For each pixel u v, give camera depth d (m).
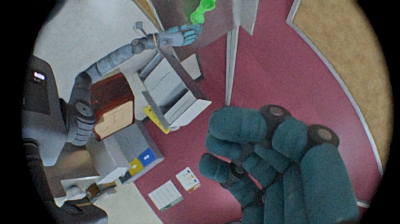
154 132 3.337
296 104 1.016
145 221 2.973
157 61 2.042
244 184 0.093
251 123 0.058
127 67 1.907
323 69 0.601
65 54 1.065
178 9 0.573
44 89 0.221
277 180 0.078
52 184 0.792
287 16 0.587
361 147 0.560
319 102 0.768
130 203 3.078
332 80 0.583
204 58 2.375
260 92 1.452
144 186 3.135
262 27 0.808
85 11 0.905
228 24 0.870
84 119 0.325
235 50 1.261
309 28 0.509
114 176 2.137
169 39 0.576
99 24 1.133
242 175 0.097
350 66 0.424
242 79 1.640
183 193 3.053
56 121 0.232
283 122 0.055
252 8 0.719
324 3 0.354
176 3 0.538
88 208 0.190
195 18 0.617
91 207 0.201
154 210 3.017
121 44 1.541
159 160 3.044
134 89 2.388
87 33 1.106
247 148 0.081
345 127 0.643
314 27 0.481
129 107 1.812
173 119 1.873
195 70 3.168
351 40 0.351
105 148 1.988
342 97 0.572
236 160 0.095
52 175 0.851
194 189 3.048
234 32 1.056
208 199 2.991
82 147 1.527
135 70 2.062
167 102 2.020
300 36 0.606
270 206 0.068
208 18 0.730
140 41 0.555
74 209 0.150
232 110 0.060
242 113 0.059
